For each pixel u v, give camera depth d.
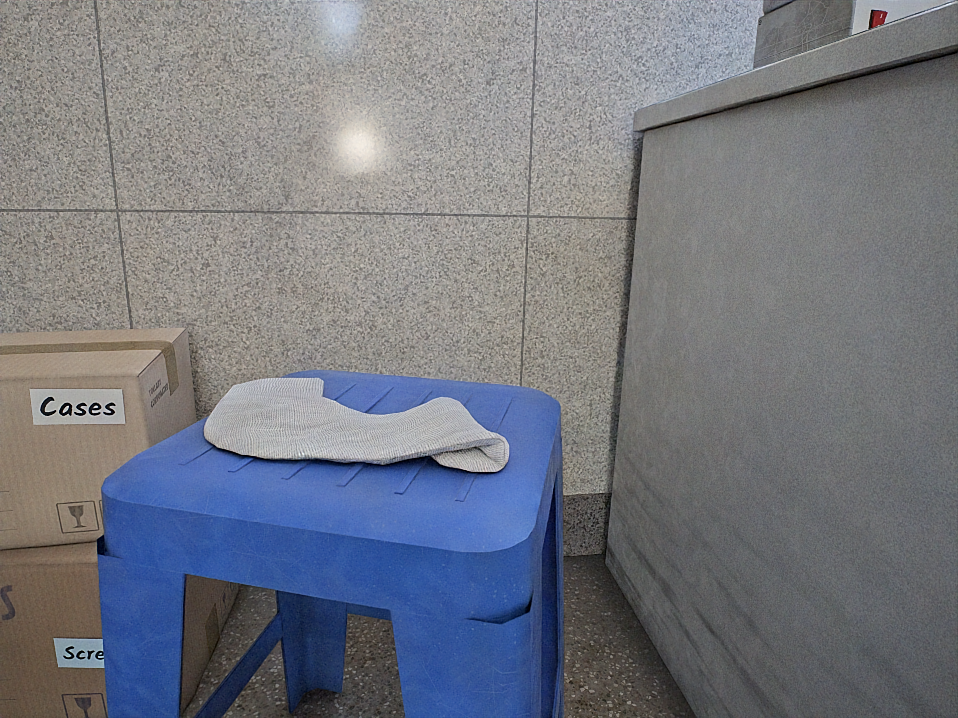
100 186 0.821
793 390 0.550
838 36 0.540
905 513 0.427
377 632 0.872
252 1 0.788
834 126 0.490
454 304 0.936
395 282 0.914
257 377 0.922
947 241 0.390
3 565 0.618
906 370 0.425
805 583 0.535
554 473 0.480
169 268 0.862
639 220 0.888
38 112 0.785
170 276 0.865
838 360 0.493
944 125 0.389
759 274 0.599
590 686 0.781
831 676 0.501
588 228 0.934
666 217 0.801
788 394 0.557
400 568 0.321
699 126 0.709
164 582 0.359
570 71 0.868
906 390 0.425
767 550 0.591
